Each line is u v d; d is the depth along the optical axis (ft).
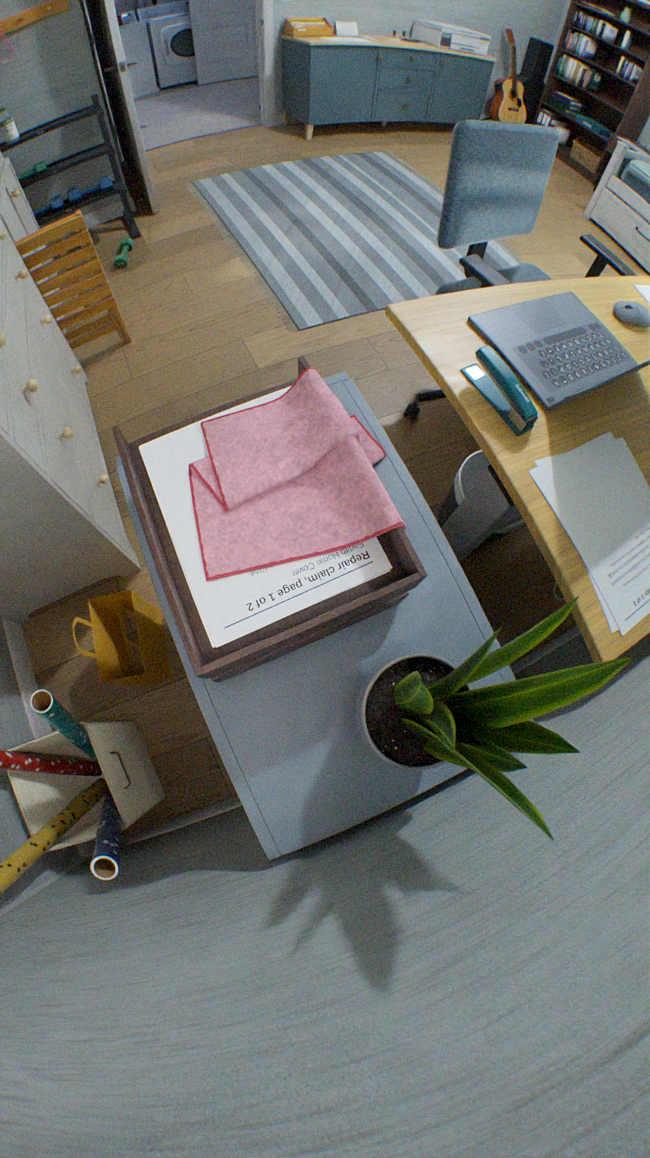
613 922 0.532
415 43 4.871
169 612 1.969
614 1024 0.309
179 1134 0.328
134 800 3.108
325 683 1.895
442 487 4.661
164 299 5.422
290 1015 0.671
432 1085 0.359
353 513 1.686
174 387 4.989
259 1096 0.424
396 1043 0.491
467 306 2.323
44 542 3.116
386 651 1.930
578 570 1.894
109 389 5.000
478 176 2.539
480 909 0.824
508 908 0.771
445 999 0.566
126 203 5.493
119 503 4.595
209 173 6.525
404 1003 0.600
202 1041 0.626
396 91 5.973
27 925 1.676
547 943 0.586
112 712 4.038
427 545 2.056
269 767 1.801
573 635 3.961
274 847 1.709
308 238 5.779
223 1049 0.587
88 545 3.480
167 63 7.724
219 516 1.735
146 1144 0.295
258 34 4.794
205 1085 0.471
